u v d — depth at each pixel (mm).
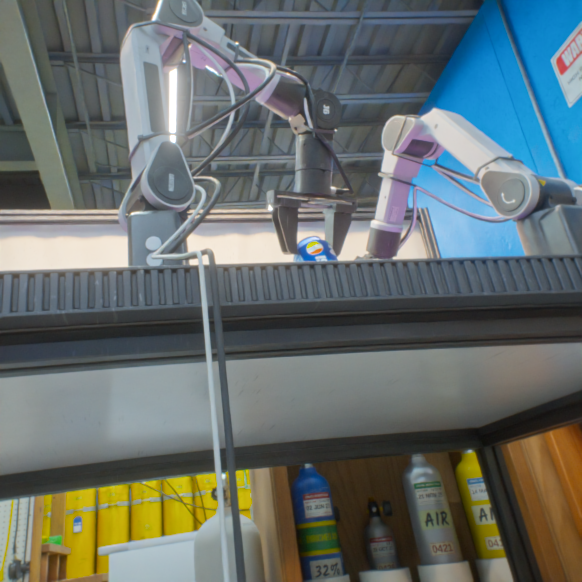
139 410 1003
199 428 1208
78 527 4722
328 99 944
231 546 1630
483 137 954
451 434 1588
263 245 1799
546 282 657
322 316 639
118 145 4133
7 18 2764
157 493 4938
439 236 3736
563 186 838
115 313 557
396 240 1112
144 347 584
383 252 1111
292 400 1082
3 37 2853
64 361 573
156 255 616
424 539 1731
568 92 2613
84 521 4767
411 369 971
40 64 3556
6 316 533
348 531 2009
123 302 558
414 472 1795
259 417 1184
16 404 867
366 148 4831
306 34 3679
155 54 809
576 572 1683
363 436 1542
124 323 591
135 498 4893
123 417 1033
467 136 941
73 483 1378
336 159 953
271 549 1700
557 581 1666
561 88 2657
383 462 2116
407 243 1899
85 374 783
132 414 1022
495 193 855
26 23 3298
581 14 2543
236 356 630
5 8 2718
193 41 819
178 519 4841
